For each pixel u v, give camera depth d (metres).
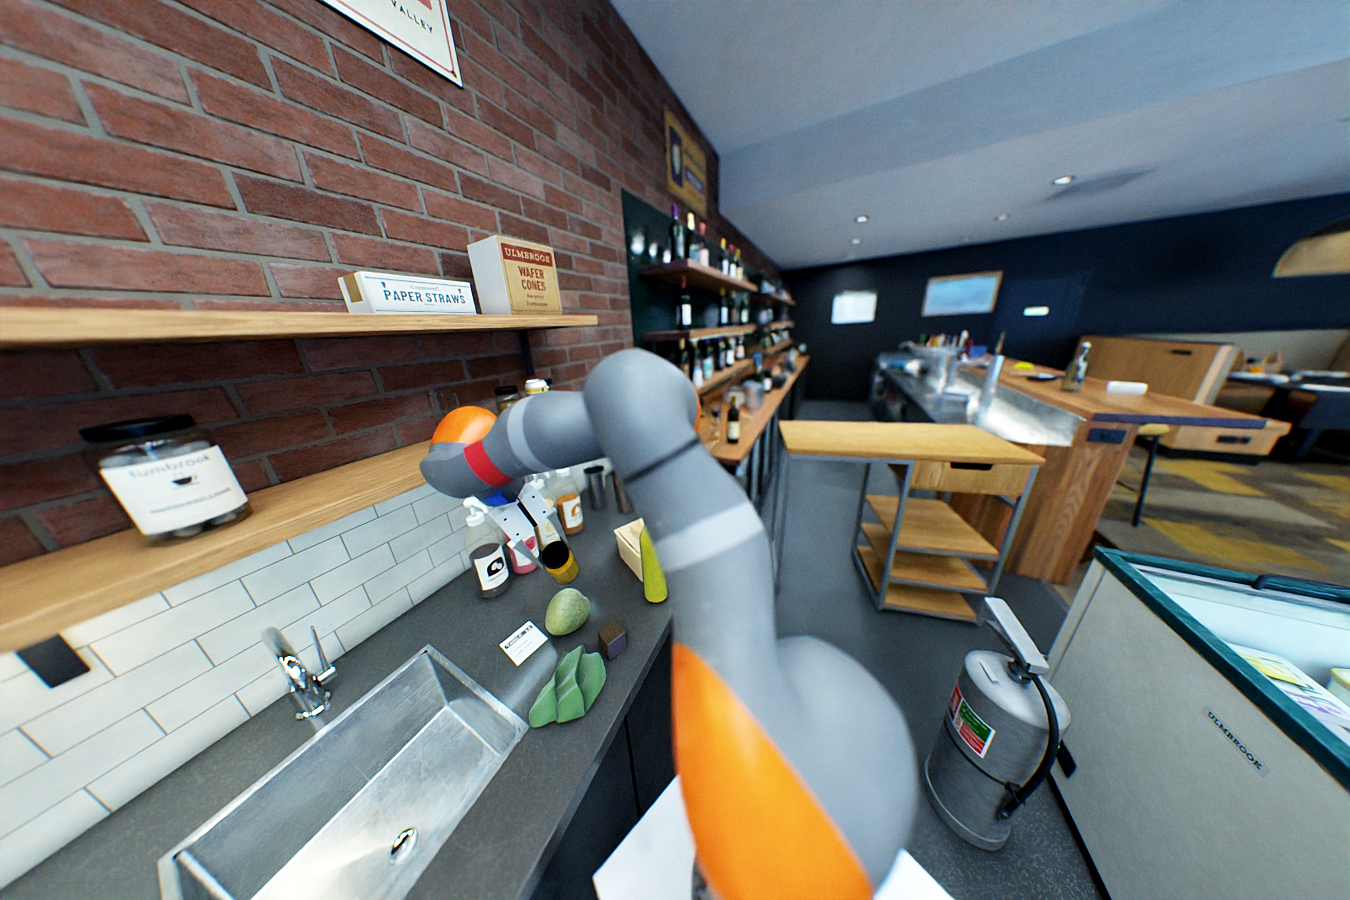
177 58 0.510
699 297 2.524
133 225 0.490
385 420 0.799
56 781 0.474
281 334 0.482
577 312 1.355
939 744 1.031
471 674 0.696
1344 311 3.541
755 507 2.473
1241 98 1.614
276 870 0.565
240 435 0.602
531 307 0.912
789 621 1.738
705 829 0.243
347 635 0.763
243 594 0.615
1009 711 0.816
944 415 2.287
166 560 0.419
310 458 0.688
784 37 1.566
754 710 0.258
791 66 1.747
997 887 0.900
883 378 4.488
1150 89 1.614
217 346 0.569
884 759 0.255
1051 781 1.093
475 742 0.735
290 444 0.660
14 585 0.389
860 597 1.858
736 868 0.225
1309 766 0.539
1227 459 3.066
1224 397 3.760
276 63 0.594
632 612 0.824
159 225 0.509
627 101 1.515
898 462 1.490
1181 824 0.701
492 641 0.769
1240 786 0.617
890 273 5.307
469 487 0.531
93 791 0.501
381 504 0.797
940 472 1.452
